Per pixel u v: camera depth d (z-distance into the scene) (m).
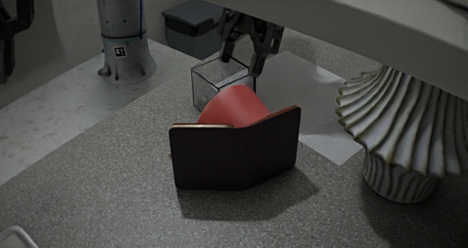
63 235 0.557
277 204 0.605
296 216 0.588
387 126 0.517
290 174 0.651
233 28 0.745
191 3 2.154
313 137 0.715
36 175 0.646
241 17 0.727
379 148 0.513
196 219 0.585
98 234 0.561
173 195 0.619
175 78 0.858
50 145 0.984
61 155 0.684
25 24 0.304
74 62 1.870
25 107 1.106
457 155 0.487
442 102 0.487
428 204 0.594
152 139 0.715
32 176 0.644
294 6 0.161
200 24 2.016
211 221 0.582
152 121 0.752
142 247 0.547
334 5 0.150
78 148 0.697
